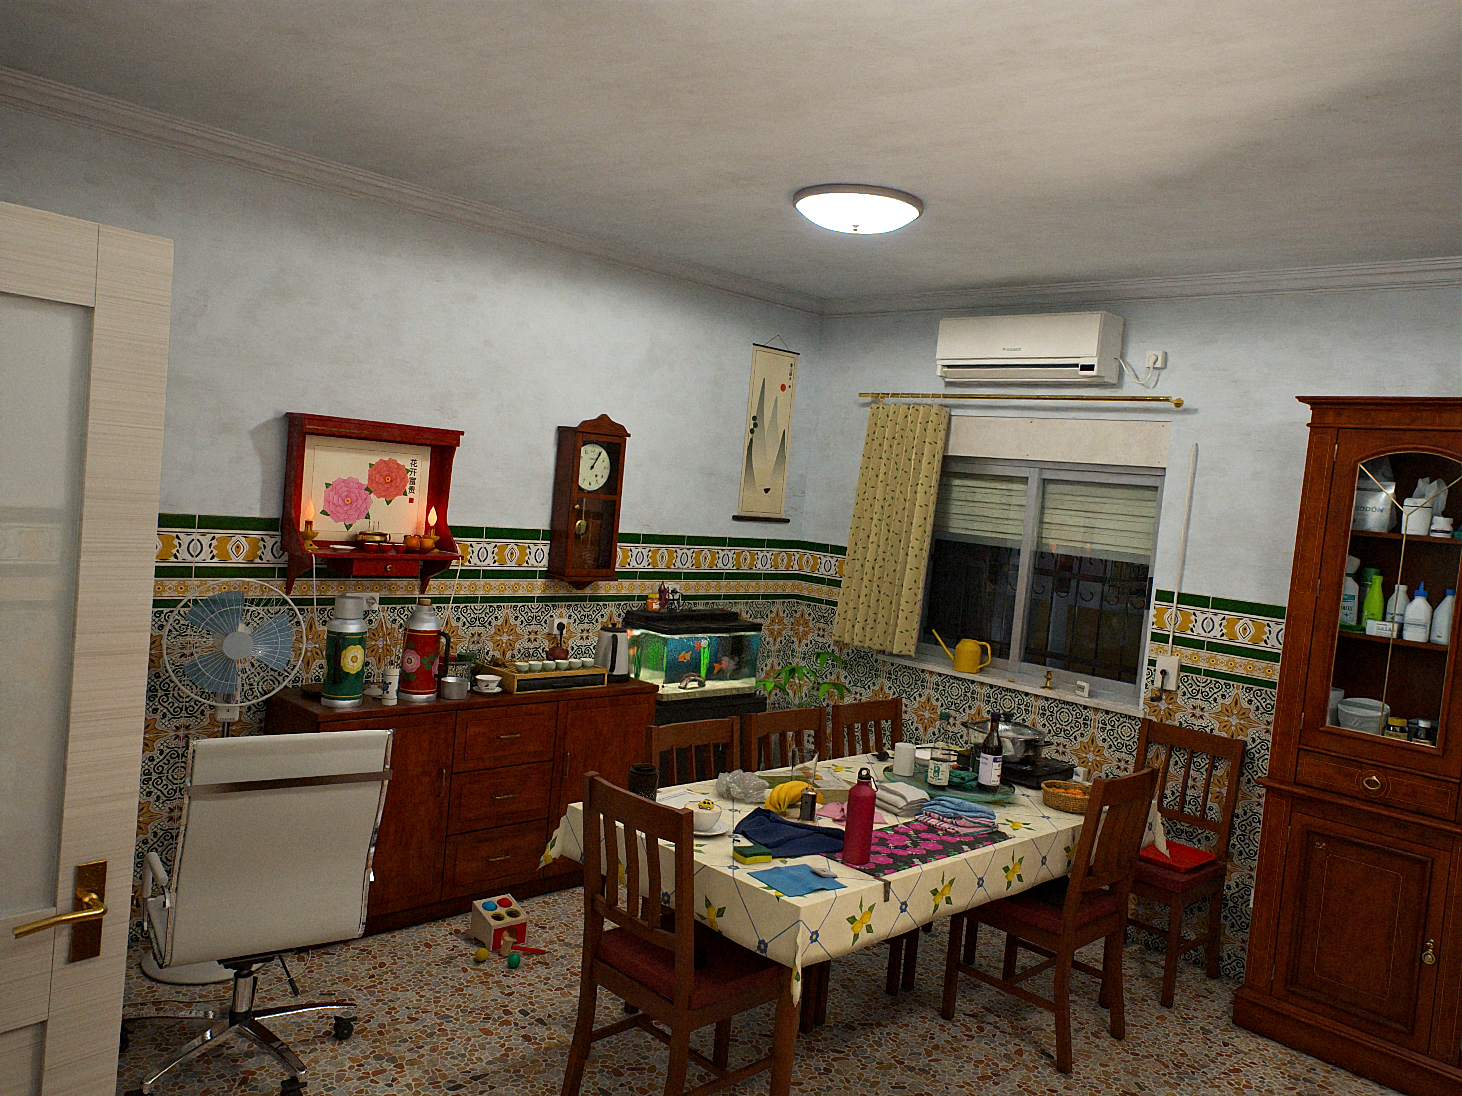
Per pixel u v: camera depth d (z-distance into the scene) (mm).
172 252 1744
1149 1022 4016
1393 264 4072
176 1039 3324
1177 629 4654
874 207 3703
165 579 3856
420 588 4529
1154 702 4714
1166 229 3882
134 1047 3266
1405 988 3722
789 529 6042
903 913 3007
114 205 3643
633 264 5106
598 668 4771
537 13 2520
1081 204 3659
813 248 4688
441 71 2961
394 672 4041
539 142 3521
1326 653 3887
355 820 3047
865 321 5836
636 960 3011
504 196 4285
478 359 4613
